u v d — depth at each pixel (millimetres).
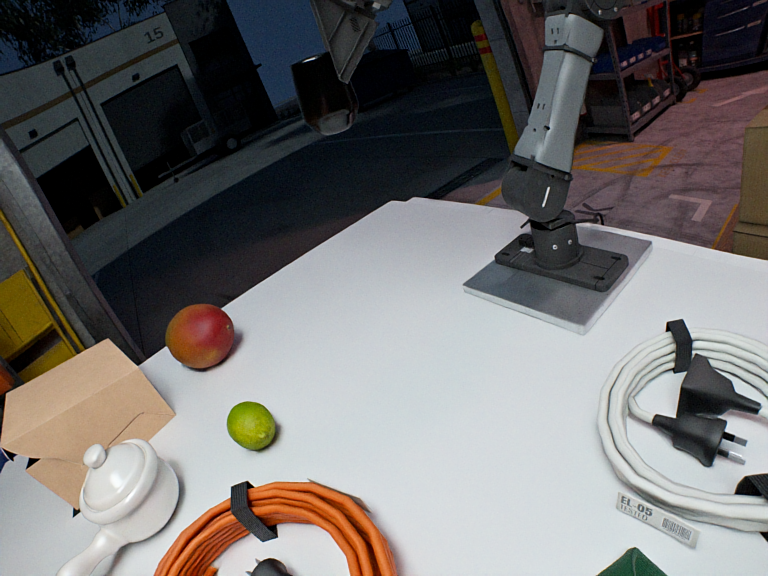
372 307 673
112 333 1552
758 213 804
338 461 438
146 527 392
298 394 558
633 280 492
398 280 714
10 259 1297
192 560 333
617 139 2837
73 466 489
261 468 465
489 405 428
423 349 544
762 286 383
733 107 2634
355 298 716
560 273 524
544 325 495
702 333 338
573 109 443
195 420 587
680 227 1686
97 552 360
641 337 413
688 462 279
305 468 444
